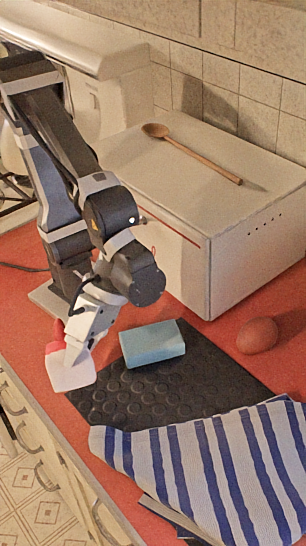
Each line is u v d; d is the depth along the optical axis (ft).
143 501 2.260
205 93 3.637
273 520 2.064
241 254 2.876
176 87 3.860
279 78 3.062
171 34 2.207
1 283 3.424
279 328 2.983
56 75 2.354
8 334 3.076
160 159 3.220
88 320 2.228
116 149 3.352
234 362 2.810
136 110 4.105
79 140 2.232
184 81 3.755
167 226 2.815
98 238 2.143
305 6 1.603
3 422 5.017
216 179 3.006
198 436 2.452
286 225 3.042
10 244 3.738
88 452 2.470
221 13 1.849
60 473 4.051
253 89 3.265
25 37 4.374
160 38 3.739
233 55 1.986
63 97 2.460
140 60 3.890
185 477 2.271
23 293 3.338
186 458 2.346
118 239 2.120
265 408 2.513
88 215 2.132
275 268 3.227
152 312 3.140
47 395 2.731
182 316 3.100
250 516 2.097
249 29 1.785
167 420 2.566
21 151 2.722
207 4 1.881
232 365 2.796
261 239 2.936
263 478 2.230
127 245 2.134
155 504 2.246
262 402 2.560
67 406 2.672
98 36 4.030
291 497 2.128
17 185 4.377
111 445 2.396
